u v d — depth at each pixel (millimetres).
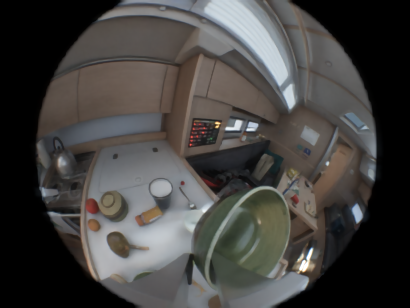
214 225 53
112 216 162
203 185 447
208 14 100
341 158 633
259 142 1532
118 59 222
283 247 51
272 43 232
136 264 88
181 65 463
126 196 285
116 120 514
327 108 548
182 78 467
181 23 133
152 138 713
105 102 304
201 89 449
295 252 443
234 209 56
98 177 274
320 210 860
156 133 715
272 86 608
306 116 1207
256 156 1632
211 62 377
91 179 239
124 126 584
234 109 1287
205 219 69
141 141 661
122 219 198
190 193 410
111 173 336
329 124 781
